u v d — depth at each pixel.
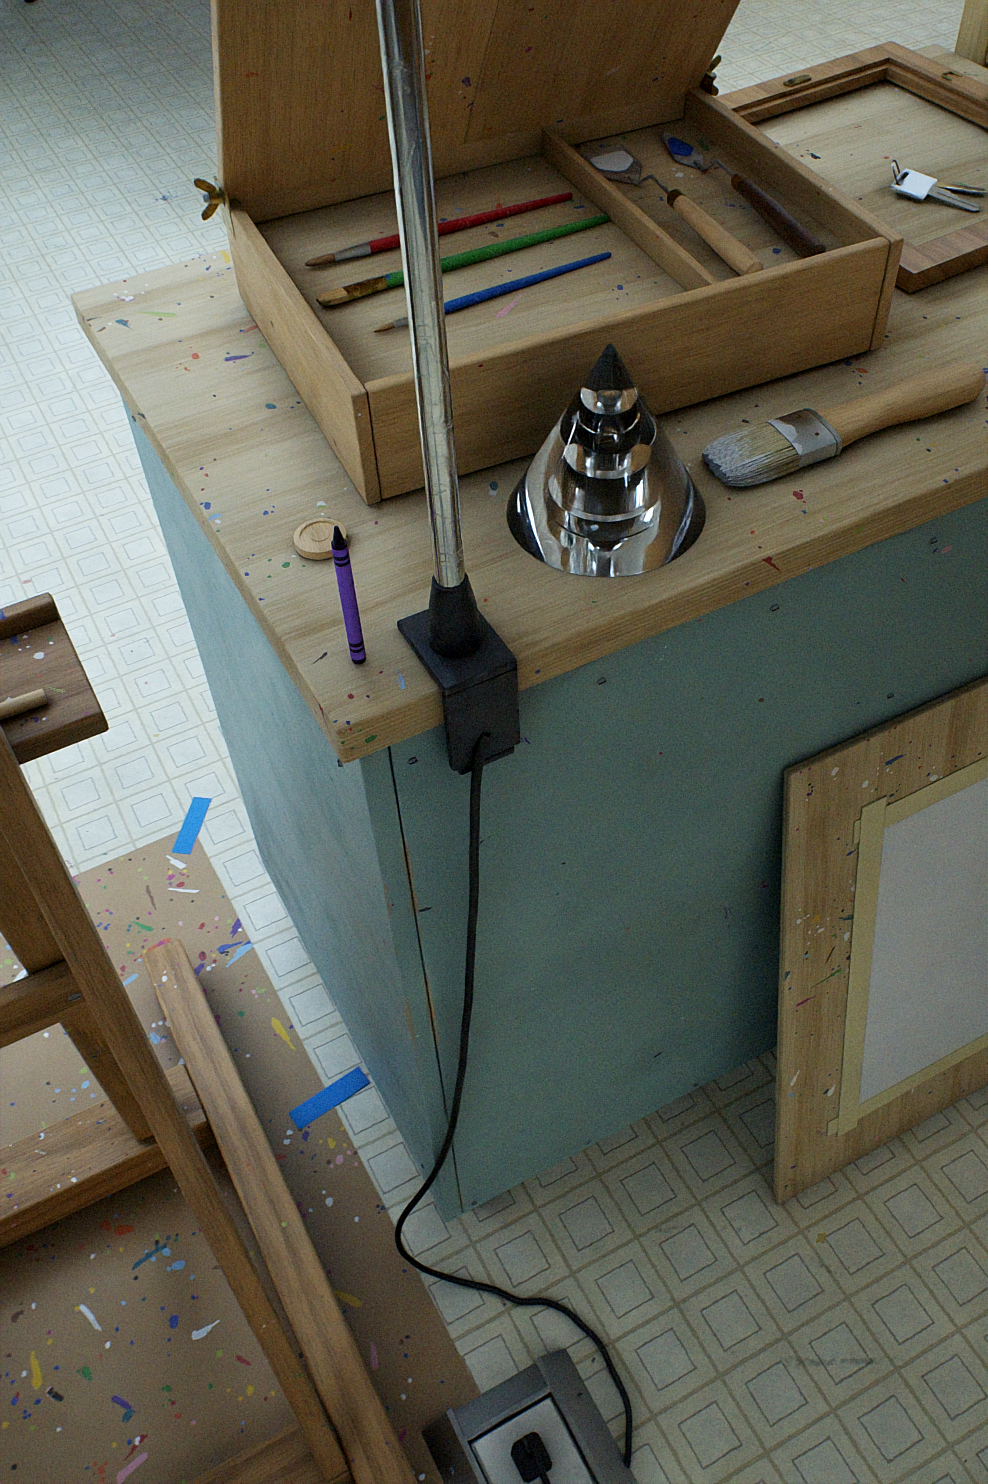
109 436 2.213
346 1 0.745
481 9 0.795
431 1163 1.136
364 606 0.733
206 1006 1.396
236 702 1.119
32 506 2.096
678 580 0.737
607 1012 1.075
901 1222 1.290
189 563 1.042
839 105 1.123
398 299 0.834
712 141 0.960
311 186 0.902
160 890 1.590
